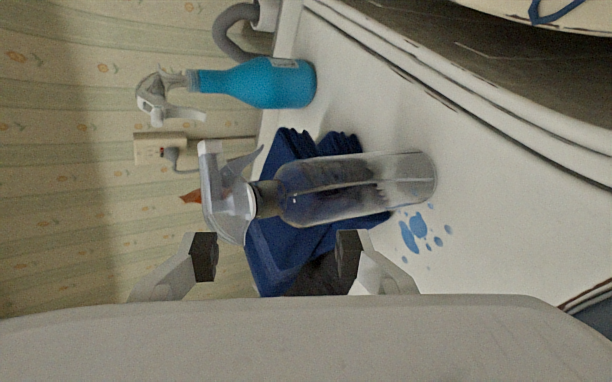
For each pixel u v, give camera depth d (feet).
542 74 1.182
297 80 1.638
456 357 0.324
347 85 1.505
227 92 1.575
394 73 1.258
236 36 2.335
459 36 1.497
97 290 3.328
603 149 0.794
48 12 1.863
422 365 0.315
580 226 0.830
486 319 0.360
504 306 0.376
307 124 1.846
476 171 1.018
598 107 0.935
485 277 1.035
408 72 1.214
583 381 0.325
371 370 0.309
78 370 0.308
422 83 1.199
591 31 0.804
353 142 1.460
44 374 0.310
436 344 0.333
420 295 0.386
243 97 1.602
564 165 0.845
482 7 0.970
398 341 0.333
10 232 2.559
